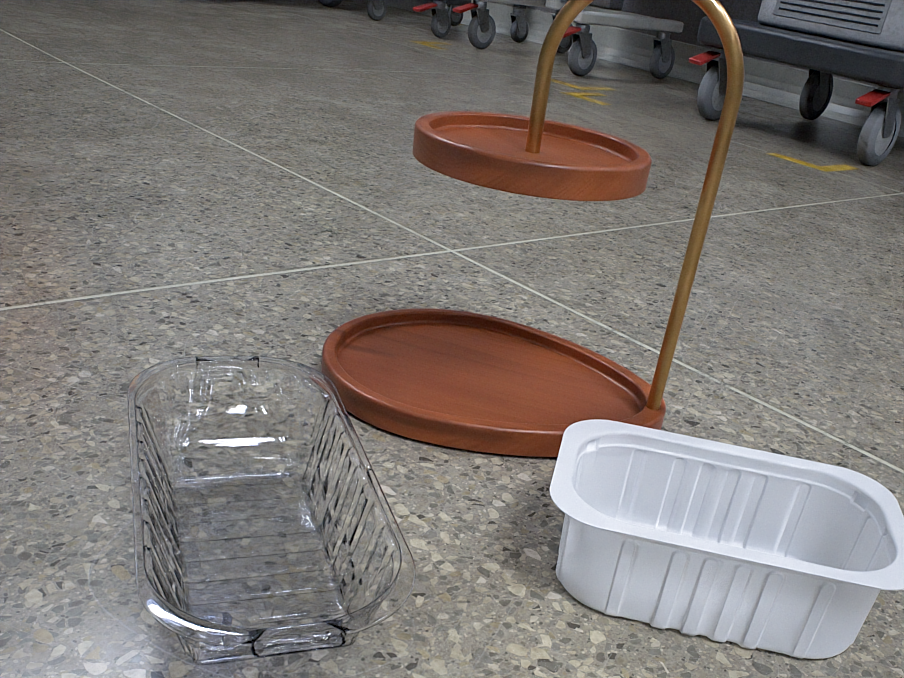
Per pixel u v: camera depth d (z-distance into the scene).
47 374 0.620
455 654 0.436
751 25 1.920
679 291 0.608
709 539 0.553
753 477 0.527
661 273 1.021
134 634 0.418
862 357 0.875
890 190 1.676
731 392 0.758
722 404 0.734
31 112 1.268
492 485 0.576
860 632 0.497
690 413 0.711
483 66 2.402
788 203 1.442
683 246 1.132
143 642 0.415
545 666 0.438
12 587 0.434
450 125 0.625
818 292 1.041
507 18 3.325
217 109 1.456
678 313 0.615
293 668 0.413
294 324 0.753
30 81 1.447
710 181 0.568
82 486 0.513
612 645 0.458
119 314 0.721
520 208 1.181
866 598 0.451
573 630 0.464
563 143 0.636
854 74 1.781
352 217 1.040
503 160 0.527
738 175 1.585
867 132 1.816
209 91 1.579
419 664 0.427
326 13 3.078
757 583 0.447
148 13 2.417
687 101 2.370
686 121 2.056
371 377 0.657
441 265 0.938
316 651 0.425
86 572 0.450
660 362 0.636
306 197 1.085
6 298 0.718
